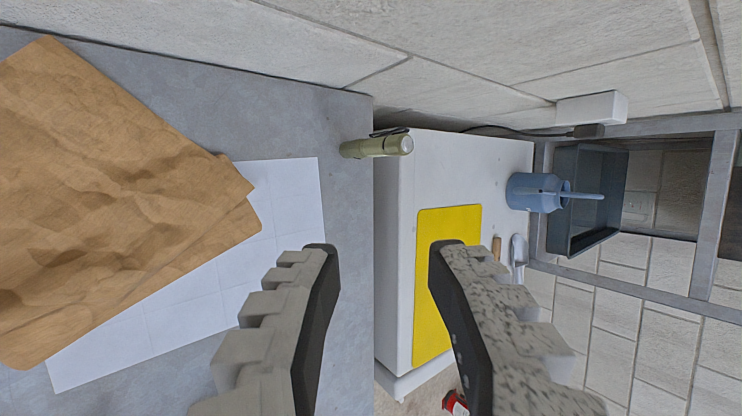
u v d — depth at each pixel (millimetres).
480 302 72
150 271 265
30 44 219
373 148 352
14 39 228
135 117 271
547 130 846
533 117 680
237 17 222
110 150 265
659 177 1348
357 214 455
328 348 449
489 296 74
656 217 1366
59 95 233
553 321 1781
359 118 437
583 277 804
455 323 78
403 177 522
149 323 302
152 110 285
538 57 309
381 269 589
